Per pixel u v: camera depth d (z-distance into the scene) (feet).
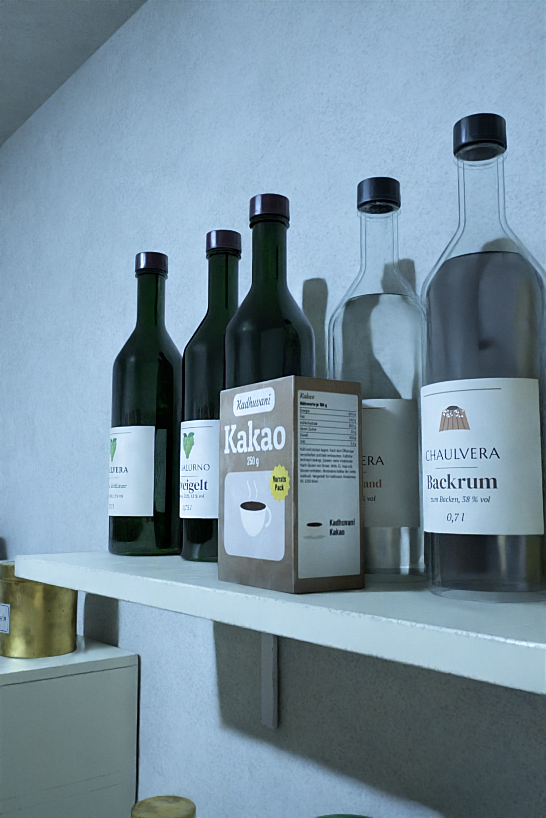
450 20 2.154
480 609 1.303
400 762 2.113
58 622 3.199
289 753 2.469
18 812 2.870
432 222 2.155
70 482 3.895
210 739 2.809
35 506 4.226
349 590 1.560
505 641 1.044
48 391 4.194
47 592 3.181
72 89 4.221
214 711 2.801
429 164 2.178
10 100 4.509
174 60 3.359
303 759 2.416
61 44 3.947
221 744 2.755
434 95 2.181
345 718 2.286
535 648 1.008
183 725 2.952
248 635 2.676
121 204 3.663
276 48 2.783
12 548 4.448
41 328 4.333
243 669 2.685
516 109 1.964
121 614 3.390
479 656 1.074
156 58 3.490
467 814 1.934
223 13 3.076
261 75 2.844
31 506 4.270
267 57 2.822
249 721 2.639
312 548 1.528
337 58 2.518
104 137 3.861
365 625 1.246
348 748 2.268
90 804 3.043
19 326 4.604
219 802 2.741
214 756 2.783
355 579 1.580
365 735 2.220
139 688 3.227
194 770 2.874
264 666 2.545
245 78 2.924
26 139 4.729
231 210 2.937
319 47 2.594
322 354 2.476
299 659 2.462
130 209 3.587
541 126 1.903
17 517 4.421
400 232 2.247
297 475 1.524
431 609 1.303
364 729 2.224
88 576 2.032
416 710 2.082
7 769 2.858
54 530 4.008
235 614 1.520
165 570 1.967
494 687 1.898
